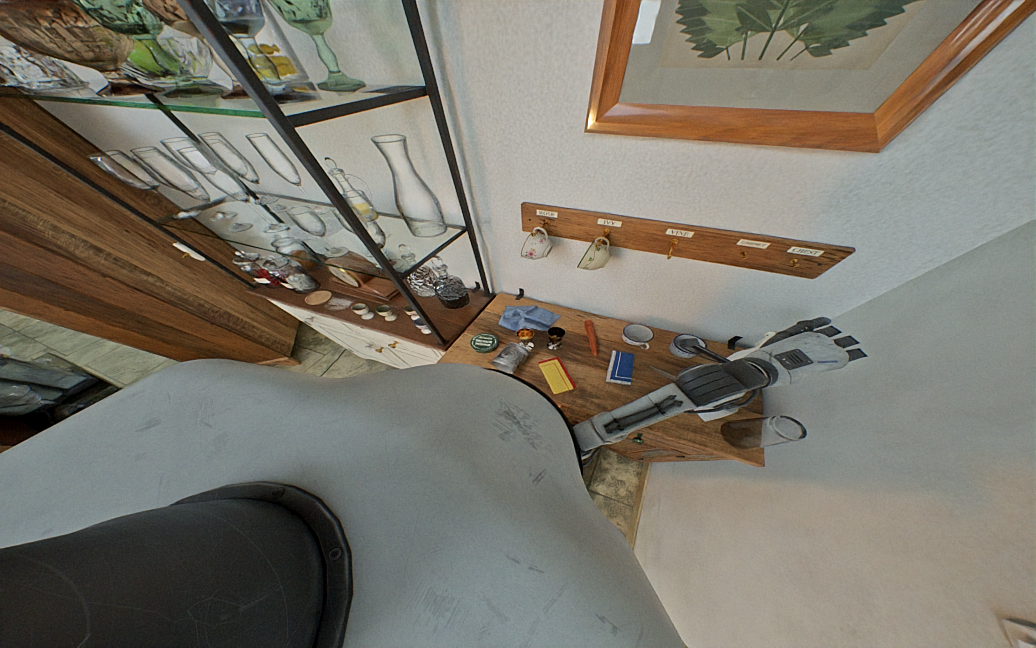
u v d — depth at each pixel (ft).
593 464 4.272
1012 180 1.163
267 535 0.175
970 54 0.908
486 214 2.332
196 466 0.242
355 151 2.208
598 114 1.400
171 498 0.225
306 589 0.170
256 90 0.918
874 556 1.236
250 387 0.297
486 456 0.270
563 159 1.713
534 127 1.607
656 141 1.466
